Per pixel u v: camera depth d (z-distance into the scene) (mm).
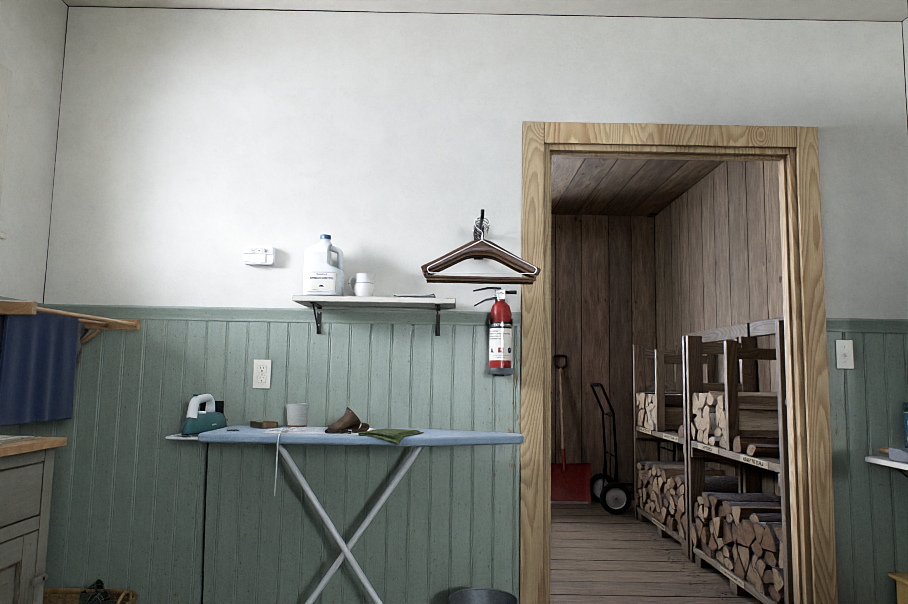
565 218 6330
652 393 5094
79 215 2756
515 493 2639
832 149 2796
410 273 2734
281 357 2693
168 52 2833
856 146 2798
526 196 2749
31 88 2617
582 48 2840
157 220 2755
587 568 3850
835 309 2724
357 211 2760
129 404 2671
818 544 2604
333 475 2643
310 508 2629
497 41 2842
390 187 2771
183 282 2727
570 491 5849
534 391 2664
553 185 5387
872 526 2630
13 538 1665
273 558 2608
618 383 6164
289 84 2819
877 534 2626
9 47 2485
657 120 2808
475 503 2634
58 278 2727
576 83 2824
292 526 2622
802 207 2748
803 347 2698
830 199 2774
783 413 2953
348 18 2852
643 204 5926
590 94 2819
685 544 4142
